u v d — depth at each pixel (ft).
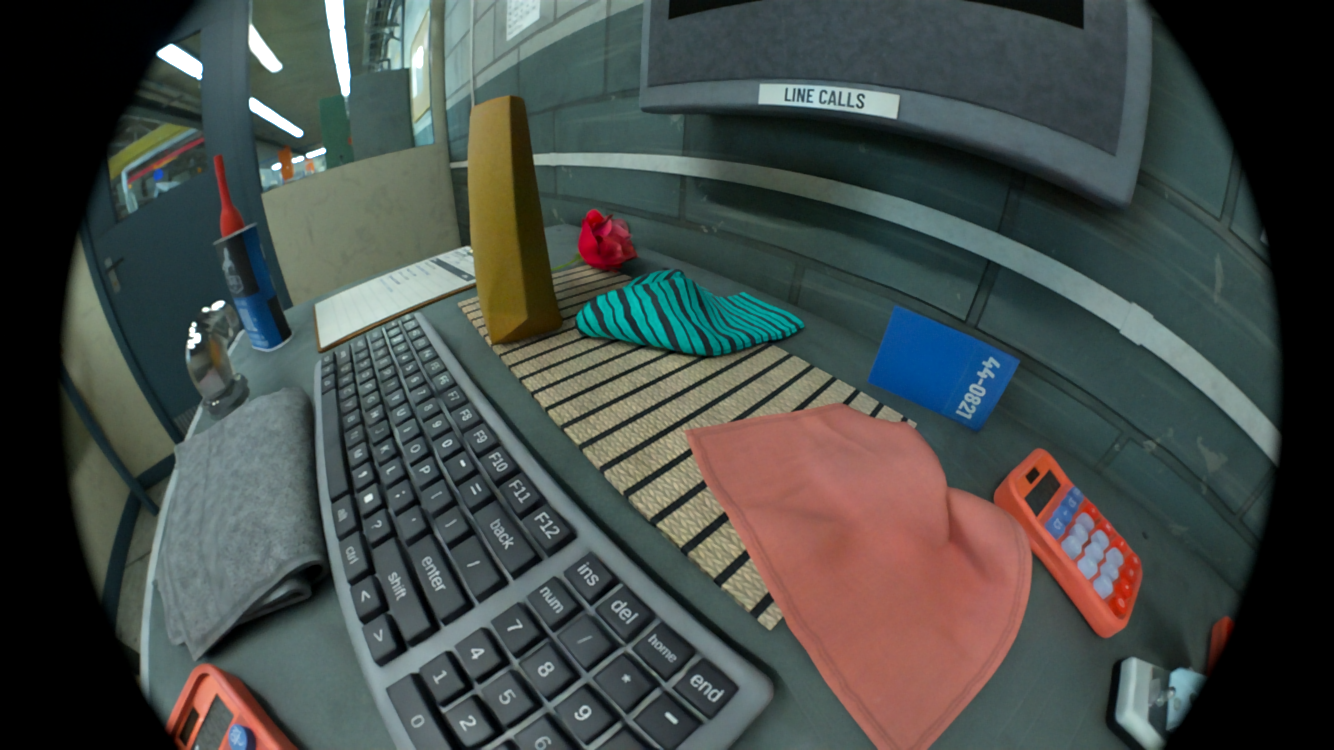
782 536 0.554
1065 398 0.720
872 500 0.584
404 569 0.424
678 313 1.026
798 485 0.669
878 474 0.594
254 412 0.569
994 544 0.430
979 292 0.857
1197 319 0.301
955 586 0.482
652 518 0.609
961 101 0.480
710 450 0.740
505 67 2.295
